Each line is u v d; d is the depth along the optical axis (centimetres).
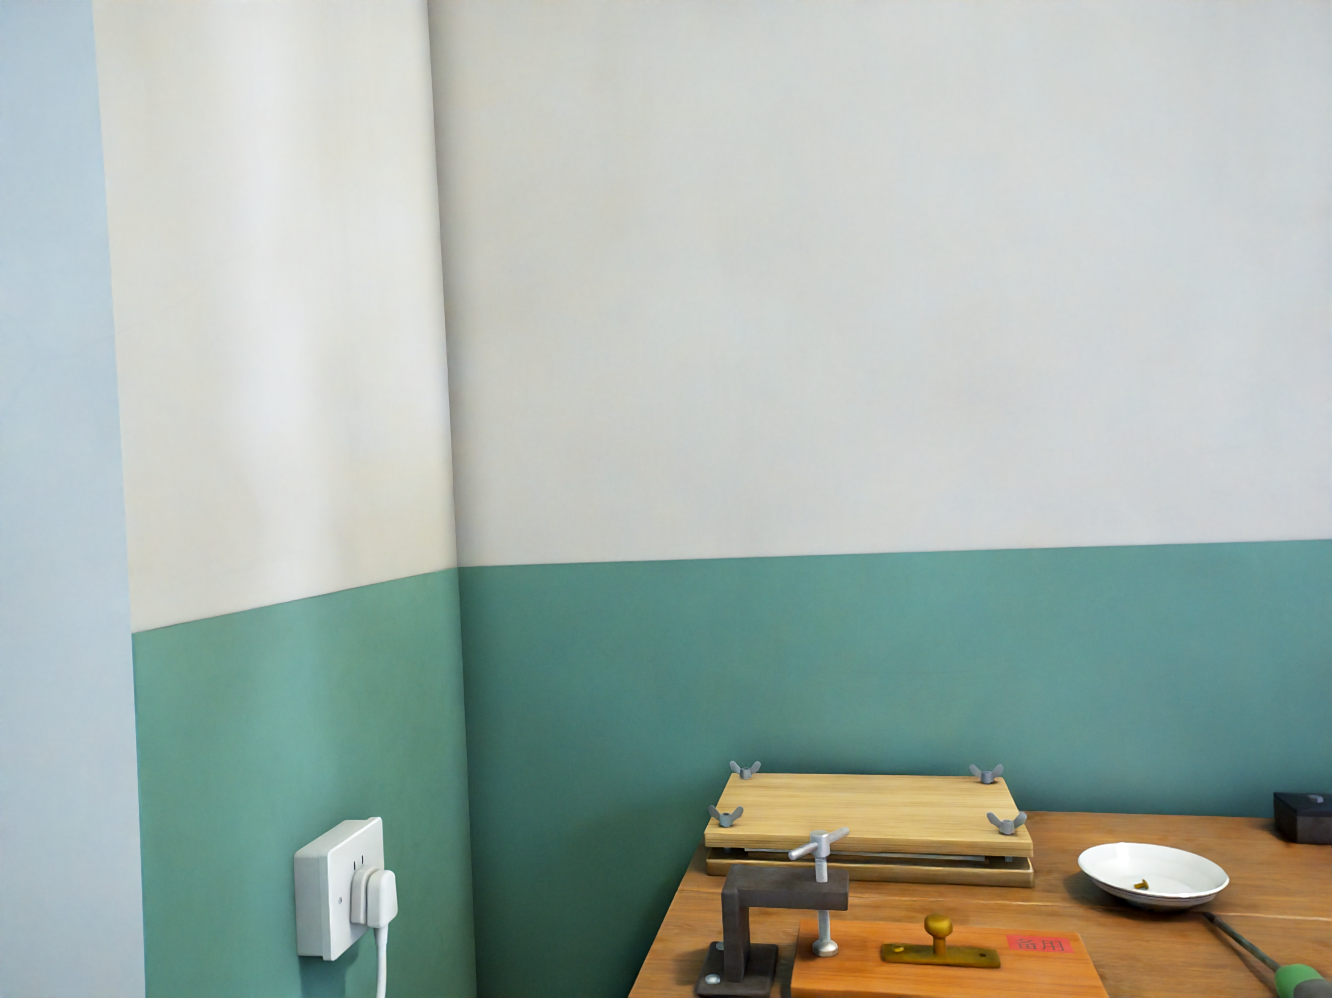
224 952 70.2
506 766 111.0
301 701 80.4
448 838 106.4
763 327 104.5
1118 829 92.5
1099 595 98.3
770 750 105.0
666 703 107.2
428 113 110.1
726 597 105.7
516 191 109.7
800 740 104.4
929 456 101.4
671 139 106.1
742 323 105.0
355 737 88.4
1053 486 99.1
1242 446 95.7
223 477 72.3
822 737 103.9
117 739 63.2
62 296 63.4
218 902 69.8
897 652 102.2
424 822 101.0
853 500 103.0
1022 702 99.9
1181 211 96.4
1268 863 83.6
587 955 109.5
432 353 108.0
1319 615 94.5
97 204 62.8
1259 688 95.7
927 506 101.6
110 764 63.4
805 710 104.2
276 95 81.4
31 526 64.2
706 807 106.5
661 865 107.6
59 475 63.7
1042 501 99.3
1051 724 99.4
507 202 109.9
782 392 104.3
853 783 97.5
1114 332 97.7
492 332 110.5
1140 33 96.8
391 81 101.7
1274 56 94.6
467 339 111.1
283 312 80.7
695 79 105.5
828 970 64.4
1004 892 79.5
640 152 106.8
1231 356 95.8
